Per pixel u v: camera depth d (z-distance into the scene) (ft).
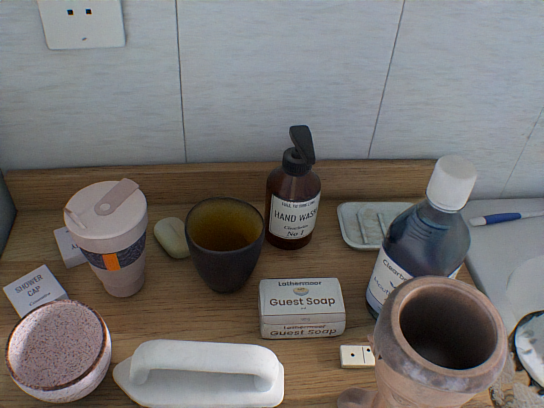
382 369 1.038
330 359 1.625
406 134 2.077
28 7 1.488
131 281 1.677
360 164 2.109
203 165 2.031
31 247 1.890
